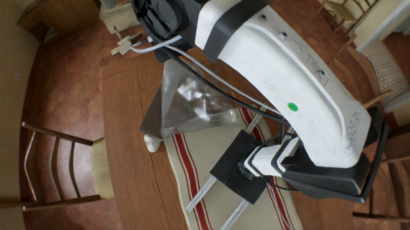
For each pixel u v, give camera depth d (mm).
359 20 1329
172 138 609
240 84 680
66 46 1822
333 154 112
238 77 691
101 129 1411
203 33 129
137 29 1824
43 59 1783
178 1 115
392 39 1973
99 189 826
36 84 1633
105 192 820
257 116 610
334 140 107
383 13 1040
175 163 579
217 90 305
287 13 1929
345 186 102
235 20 104
